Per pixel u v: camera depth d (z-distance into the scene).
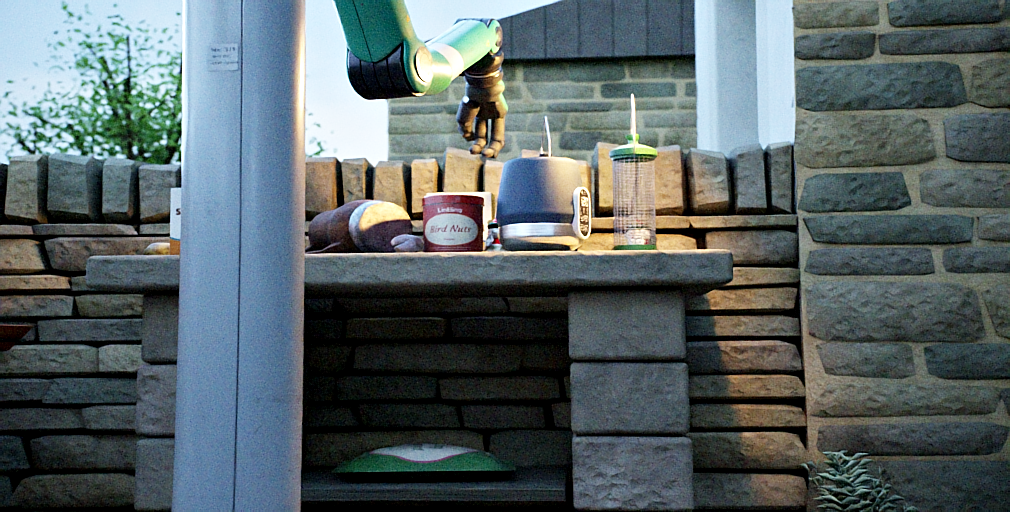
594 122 6.409
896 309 2.356
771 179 2.408
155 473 1.990
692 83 6.407
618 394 1.962
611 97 6.425
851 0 2.439
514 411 2.384
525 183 1.993
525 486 2.005
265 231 1.205
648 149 2.075
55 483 2.422
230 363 1.181
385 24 1.634
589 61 6.454
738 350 2.363
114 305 2.466
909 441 2.326
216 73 1.216
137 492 1.989
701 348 2.369
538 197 1.982
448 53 1.834
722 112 3.851
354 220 2.094
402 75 1.657
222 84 1.214
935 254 2.371
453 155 2.464
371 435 2.404
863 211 2.389
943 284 2.361
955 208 2.379
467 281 1.931
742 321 2.382
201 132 1.216
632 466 1.943
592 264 1.920
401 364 2.409
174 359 2.018
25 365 2.460
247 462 1.173
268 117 1.219
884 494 2.116
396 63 1.653
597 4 6.380
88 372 2.456
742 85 3.857
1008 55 2.406
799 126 2.410
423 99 6.489
